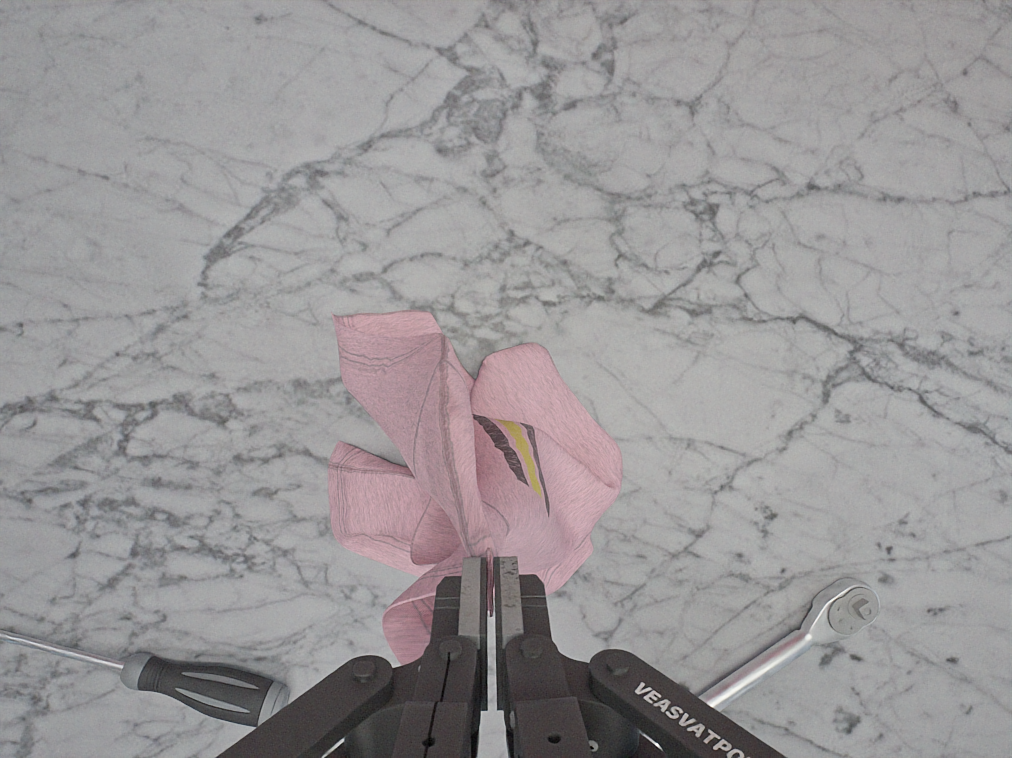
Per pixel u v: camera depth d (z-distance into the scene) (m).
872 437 0.512
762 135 0.502
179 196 0.478
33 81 0.471
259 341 0.483
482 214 0.491
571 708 0.130
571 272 0.496
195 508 0.483
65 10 0.471
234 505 0.484
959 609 0.518
